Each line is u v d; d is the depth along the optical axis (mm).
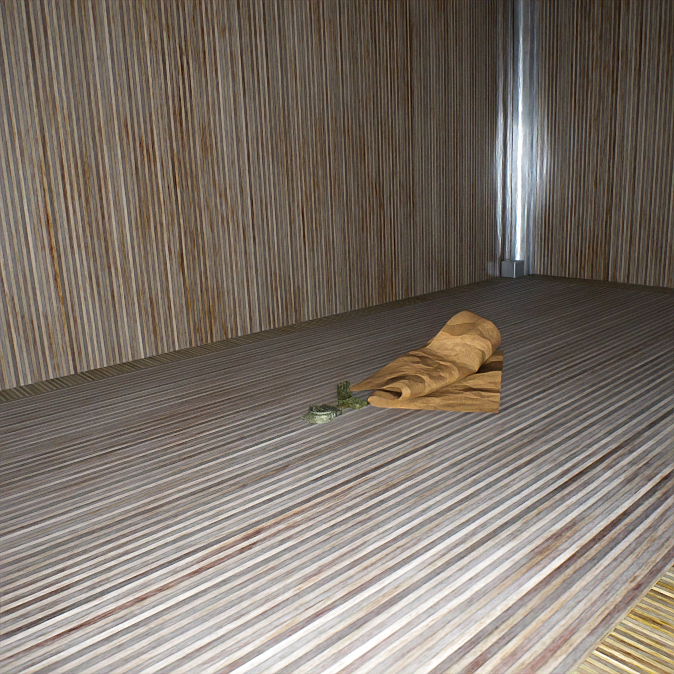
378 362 812
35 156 752
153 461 547
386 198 1162
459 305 1140
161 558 403
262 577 380
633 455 518
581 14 1265
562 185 1372
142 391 736
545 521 427
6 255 747
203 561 398
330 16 1013
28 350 781
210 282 942
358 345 898
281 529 432
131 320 868
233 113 924
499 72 1331
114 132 812
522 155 1387
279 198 1002
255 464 534
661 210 1226
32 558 406
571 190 1359
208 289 942
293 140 1003
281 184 1001
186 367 825
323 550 405
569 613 336
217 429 613
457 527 425
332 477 505
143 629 337
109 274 837
